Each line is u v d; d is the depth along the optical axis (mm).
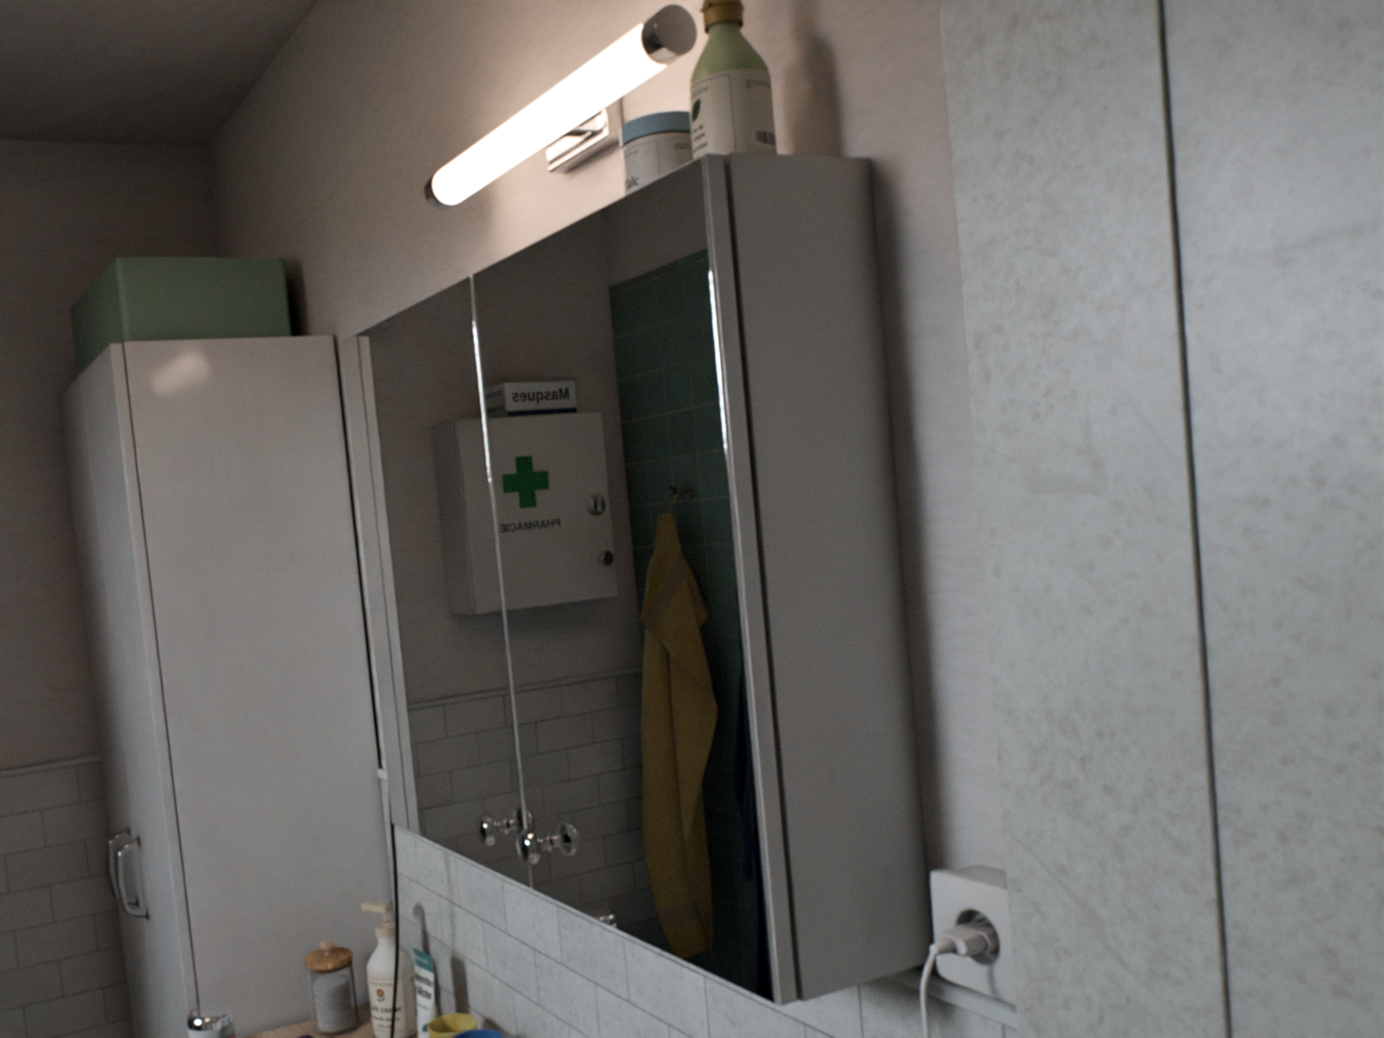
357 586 2026
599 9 1242
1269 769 531
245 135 2330
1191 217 534
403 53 1666
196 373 1914
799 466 916
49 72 2100
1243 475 527
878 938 952
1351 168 480
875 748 949
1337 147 483
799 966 921
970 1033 940
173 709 1904
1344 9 476
